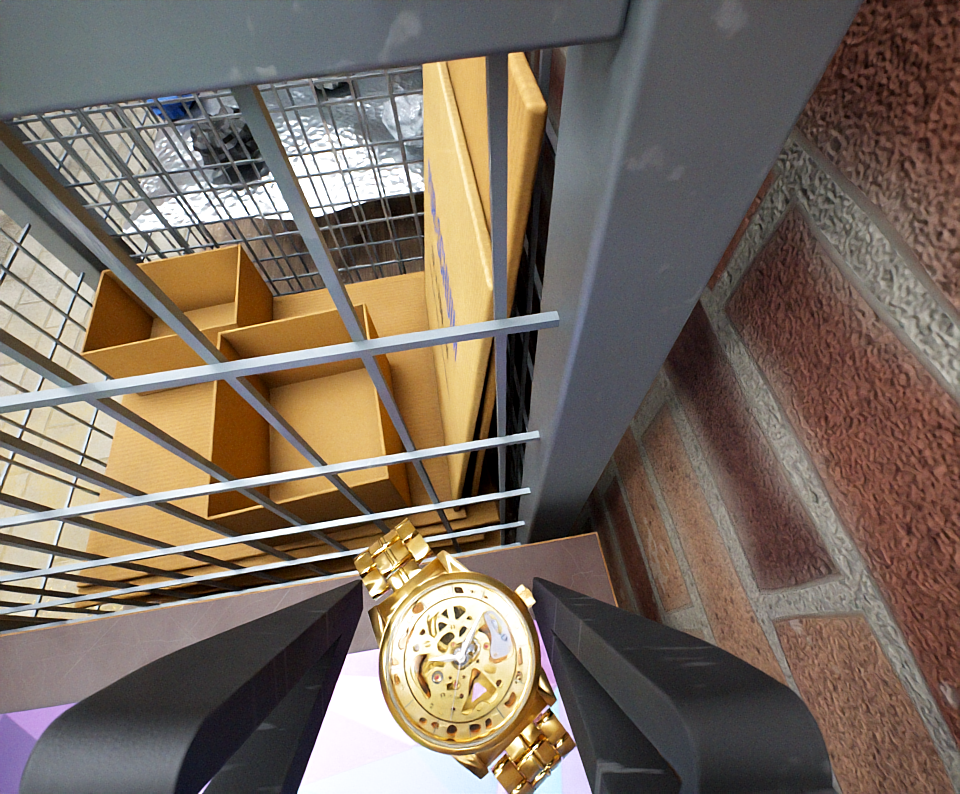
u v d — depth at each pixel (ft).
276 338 2.054
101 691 0.209
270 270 3.625
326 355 0.500
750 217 0.500
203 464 0.708
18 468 3.195
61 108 0.235
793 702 0.209
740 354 0.559
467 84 0.965
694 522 0.754
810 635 0.512
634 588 1.135
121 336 2.331
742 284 0.533
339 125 2.915
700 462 0.702
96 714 0.192
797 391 0.472
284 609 0.334
